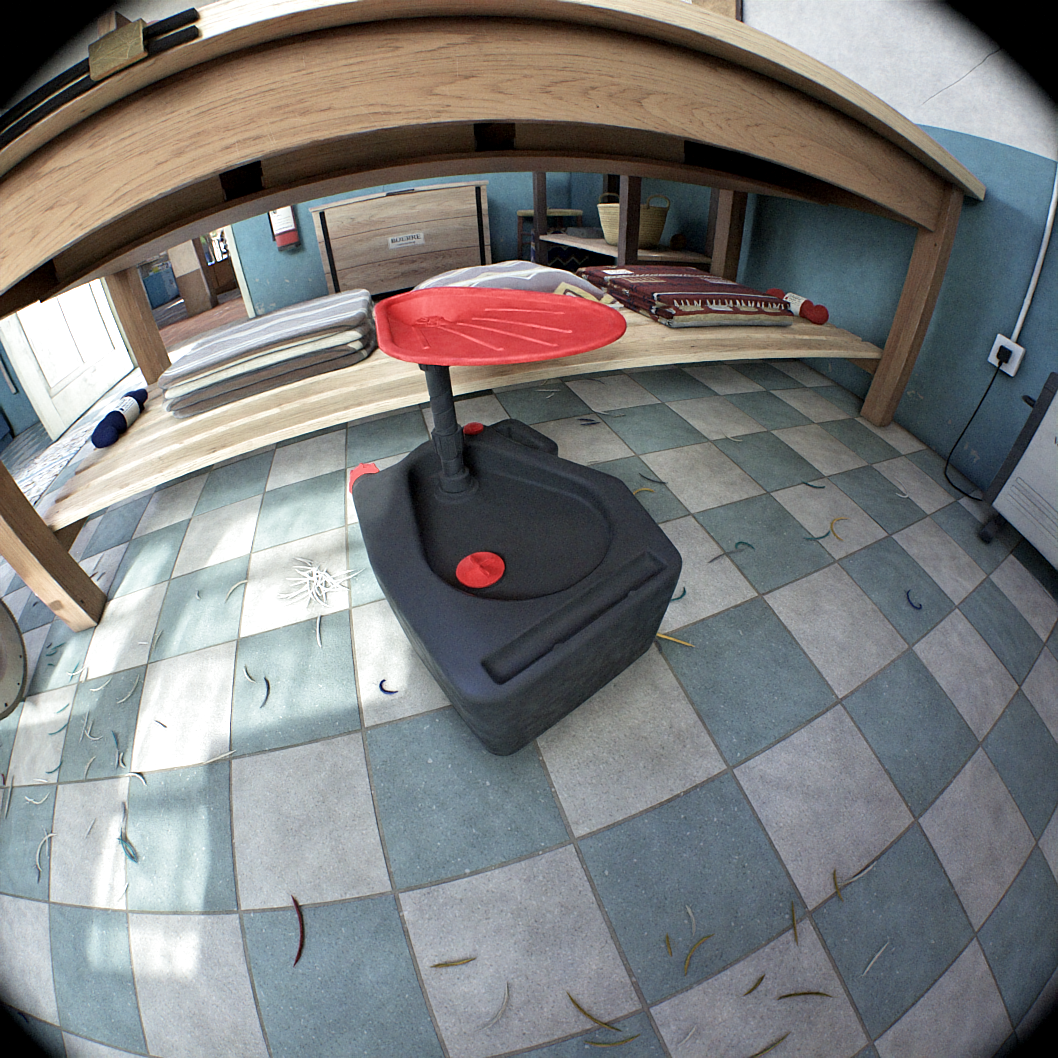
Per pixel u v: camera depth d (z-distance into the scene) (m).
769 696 0.491
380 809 0.416
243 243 1.930
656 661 0.540
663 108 0.364
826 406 1.070
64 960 0.181
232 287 4.560
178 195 0.468
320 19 0.177
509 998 0.275
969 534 0.679
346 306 0.793
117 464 0.603
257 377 0.695
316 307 0.858
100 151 0.181
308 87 0.249
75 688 0.487
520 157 0.633
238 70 0.198
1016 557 0.621
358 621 0.598
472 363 0.248
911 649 0.511
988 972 0.161
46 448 1.375
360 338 0.750
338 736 0.477
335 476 0.860
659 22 0.235
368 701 0.510
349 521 0.756
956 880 0.268
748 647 0.544
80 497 0.537
